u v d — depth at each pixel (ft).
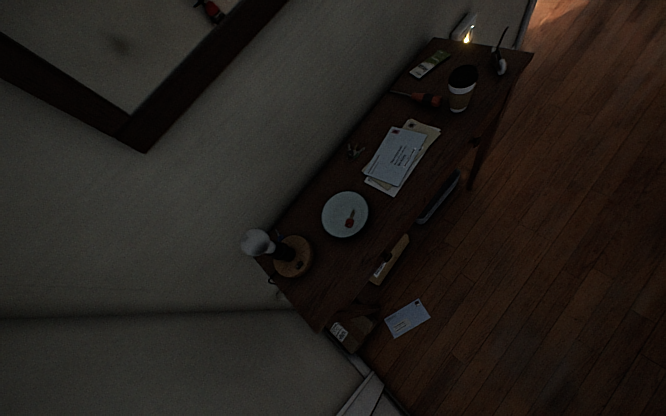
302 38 1.552
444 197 3.657
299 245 1.954
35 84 0.851
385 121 2.291
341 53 1.841
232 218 1.933
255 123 1.633
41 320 1.310
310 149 2.161
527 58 2.014
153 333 1.721
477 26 3.235
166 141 1.307
